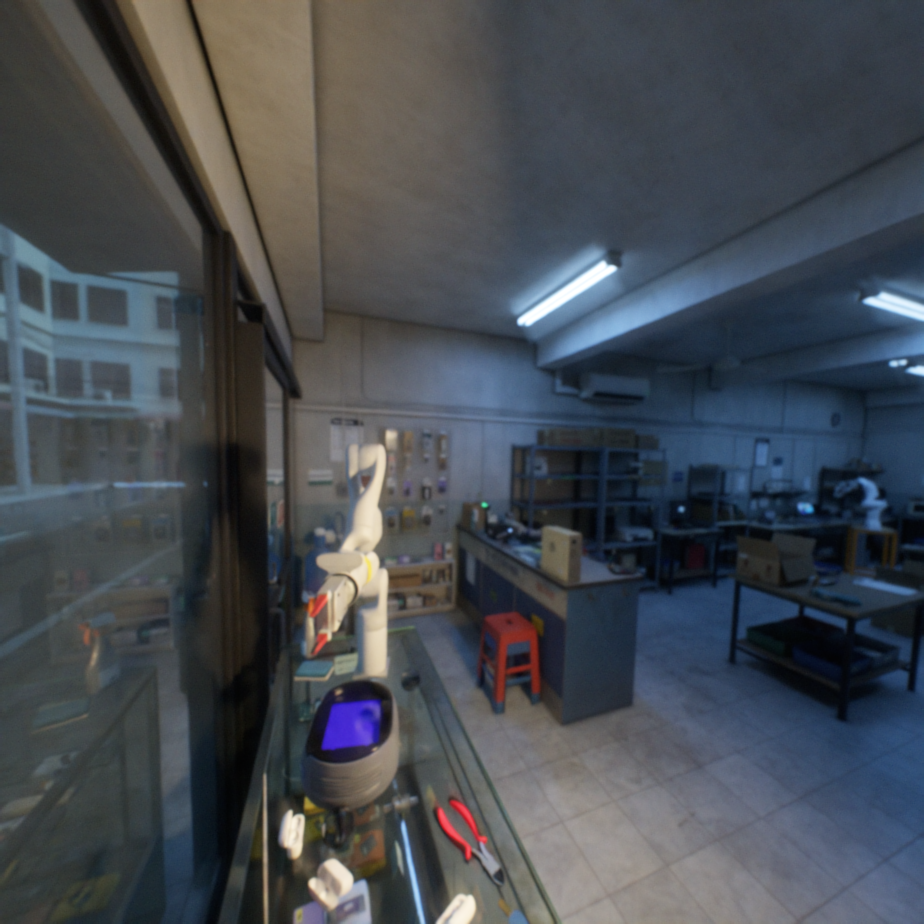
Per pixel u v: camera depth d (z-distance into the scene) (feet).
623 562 14.521
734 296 7.563
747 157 5.280
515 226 6.990
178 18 2.656
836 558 19.127
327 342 11.373
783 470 19.836
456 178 5.805
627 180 5.768
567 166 5.516
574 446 13.258
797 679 9.262
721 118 4.686
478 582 11.649
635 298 9.483
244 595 4.515
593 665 7.669
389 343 12.034
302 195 4.851
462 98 4.498
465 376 13.046
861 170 5.470
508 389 13.680
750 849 5.189
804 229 6.124
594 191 6.023
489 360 13.324
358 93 4.464
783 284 7.003
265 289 6.368
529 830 5.385
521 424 13.982
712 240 7.298
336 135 5.064
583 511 15.318
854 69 4.067
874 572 18.478
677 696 8.496
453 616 12.420
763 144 5.057
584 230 7.067
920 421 20.197
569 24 3.703
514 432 13.902
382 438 12.182
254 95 3.496
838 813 5.750
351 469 3.376
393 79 4.287
